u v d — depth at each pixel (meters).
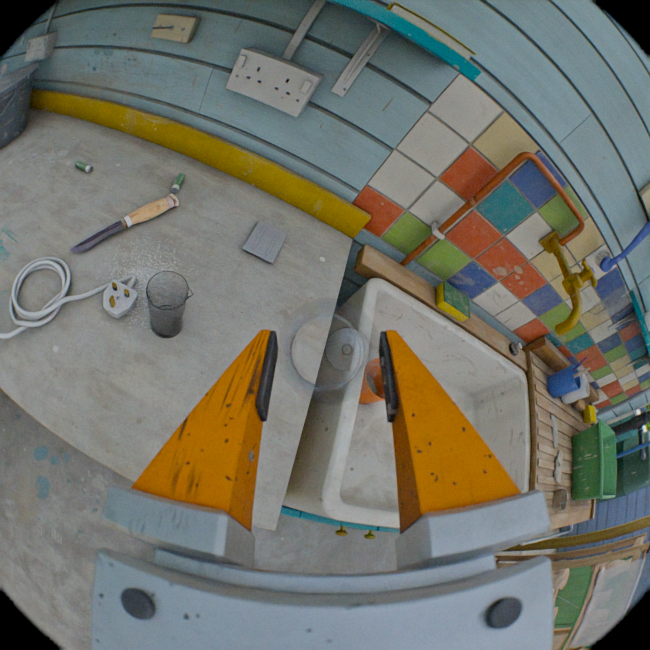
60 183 0.378
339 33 0.319
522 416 0.697
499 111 0.361
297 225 0.603
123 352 0.350
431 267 0.698
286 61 0.365
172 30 0.296
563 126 0.324
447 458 0.065
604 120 0.261
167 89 0.427
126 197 0.443
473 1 0.201
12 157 0.315
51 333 0.300
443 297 0.644
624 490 0.915
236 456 0.066
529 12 0.169
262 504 0.351
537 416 0.669
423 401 0.080
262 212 0.576
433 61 0.327
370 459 0.671
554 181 0.396
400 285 0.633
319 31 0.320
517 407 0.728
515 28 0.214
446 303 0.642
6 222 0.290
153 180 0.486
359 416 0.709
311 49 0.352
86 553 0.615
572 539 0.934
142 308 0.389
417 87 0.376
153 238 0.441
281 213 0.598
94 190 0.414
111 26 0.254
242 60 0.349
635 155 0.267
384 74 0.373
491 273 0.659
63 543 0.575
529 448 0.636
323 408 0.516
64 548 0.564
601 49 0.138
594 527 1.481
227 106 0.463
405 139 0.464
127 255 0.406
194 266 0.457
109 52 0.317
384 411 0.749
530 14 0.172
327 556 1.072
